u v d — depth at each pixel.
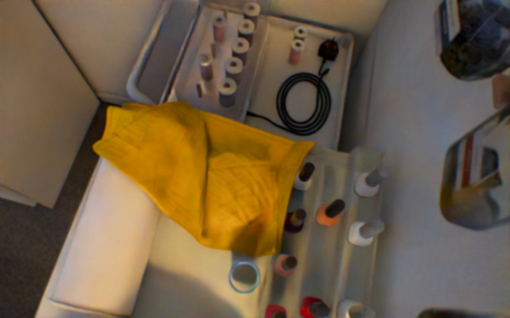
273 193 0.569
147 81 1.387
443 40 0.219
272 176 0.577
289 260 0.454
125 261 0.477
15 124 1.099
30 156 1.209
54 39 1.187
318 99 0.813
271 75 0.836
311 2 0.851
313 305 0.420
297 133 0.779
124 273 0.473
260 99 0.810
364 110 0.781
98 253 0.470
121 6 1.014
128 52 1.228
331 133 0.791
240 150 0.584
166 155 0.541
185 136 0.560
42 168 1.293
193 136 0.572
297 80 0.829
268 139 0.608
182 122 0.569
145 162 0.522
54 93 1.260
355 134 0.815
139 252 0.495
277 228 0.531
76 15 1.097
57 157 1.374
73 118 1.423
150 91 1.458
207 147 0.581
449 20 0.215
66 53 1.273
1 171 1.084
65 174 1.460
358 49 0.963
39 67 1.147
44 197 1.347
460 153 0.194
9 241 1.364
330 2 0.838
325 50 0.846
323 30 0.870
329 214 0.474
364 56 0.913
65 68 1.289
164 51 1.176
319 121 0.793
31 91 1.137
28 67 1.096
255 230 0.542
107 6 1.027
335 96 0.827
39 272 1.332
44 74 1.181
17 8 0.991
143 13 1.023
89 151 1.523
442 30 0.223
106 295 0.456
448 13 0.218
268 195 0.565
